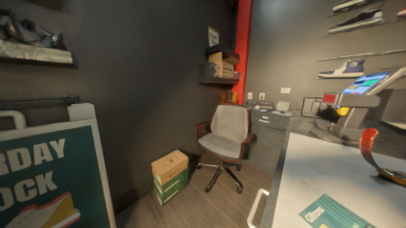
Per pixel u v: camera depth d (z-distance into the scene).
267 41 1.602
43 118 0.611
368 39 1.025
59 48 0.516
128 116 0.924
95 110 0.765
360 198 0.179
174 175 1.094
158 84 1.080
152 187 1.199
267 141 1.373
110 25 0.760
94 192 0.707
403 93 0.624
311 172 0.233
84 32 0.676
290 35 1.413
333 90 1.216
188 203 1.071
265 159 1.419
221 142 1.275
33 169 0.544
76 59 0.644
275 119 1.279
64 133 0.615
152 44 0.984
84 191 0.674
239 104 1.896
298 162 0.263
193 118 1.531
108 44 0.766
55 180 0.593
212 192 1.185
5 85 0.518
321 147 0.331
